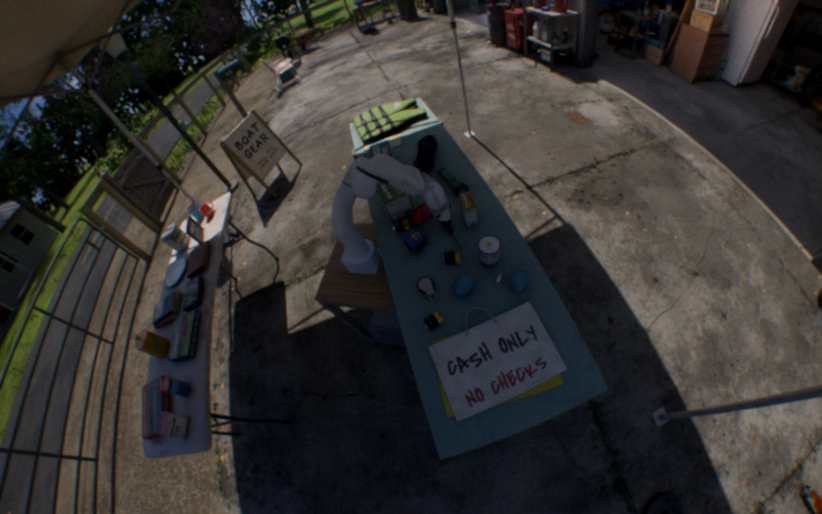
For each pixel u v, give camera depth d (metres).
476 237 1.058
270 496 1.319
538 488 1.103
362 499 1.252
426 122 1.582
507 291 0.914
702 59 2.222
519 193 2.140
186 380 1.069
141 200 3.270
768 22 1.407
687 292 1.381
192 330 1.170
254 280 2.331
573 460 1.131
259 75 7.781
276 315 2.064
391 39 5.719
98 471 1.519
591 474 1.062
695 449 0.920
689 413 0.846
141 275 3.061
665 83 2.655
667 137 2.117
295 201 2.791
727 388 1.003
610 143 2.228
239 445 1.540
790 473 0.585
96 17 0.802
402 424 1.454
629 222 1.762
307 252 2.340
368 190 0.839
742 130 1.928
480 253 0.926
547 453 1.190
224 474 1.431
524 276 0.869
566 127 2.471
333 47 6.835
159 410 0.945
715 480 0.782
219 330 2.127
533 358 0.770
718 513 0.680
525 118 2.677
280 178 3.147
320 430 1.520
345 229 0.963
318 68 5.720
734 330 1.142
